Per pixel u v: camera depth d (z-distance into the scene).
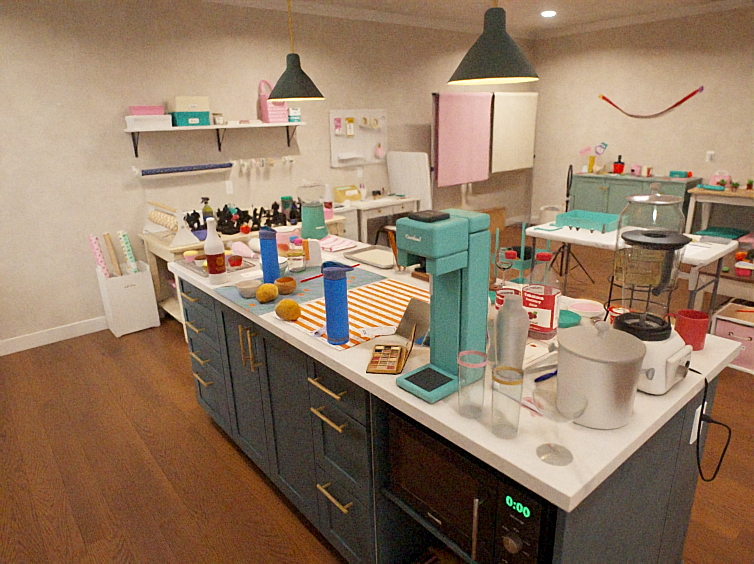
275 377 1.903
